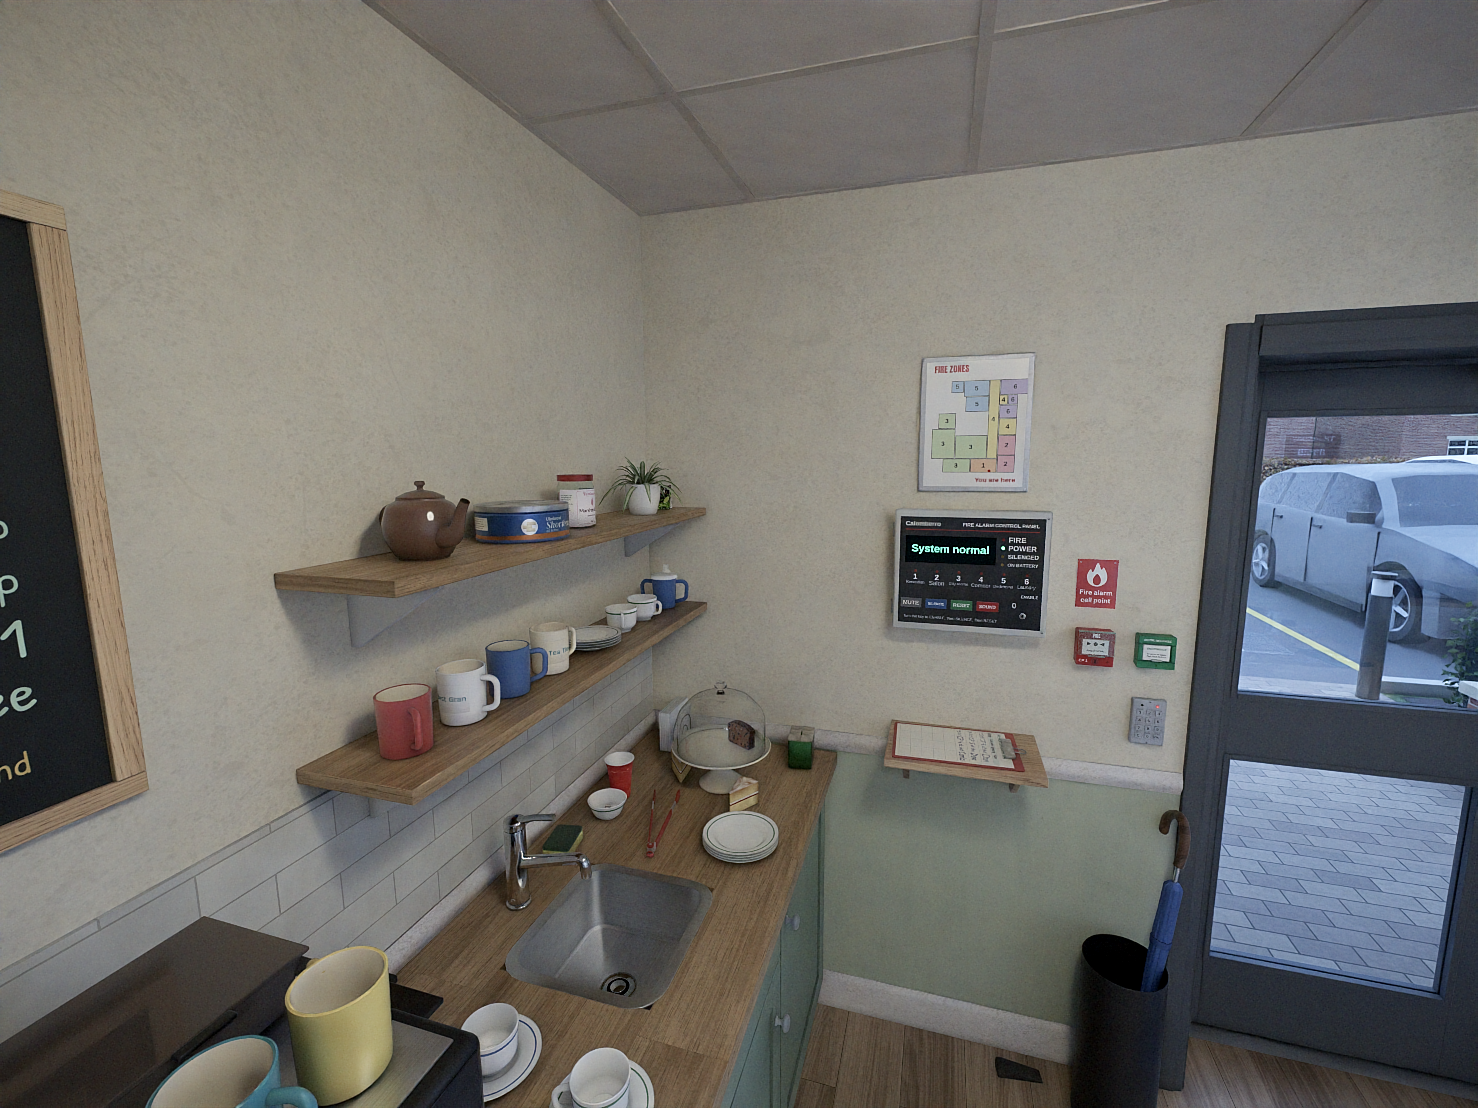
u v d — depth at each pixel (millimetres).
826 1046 2001
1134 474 1682
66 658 702
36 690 680
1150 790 1769
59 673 697
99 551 720
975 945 1985
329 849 1024
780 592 2015
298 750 976
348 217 1024
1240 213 1541
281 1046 638
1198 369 1609
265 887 927
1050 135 1499
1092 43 1162
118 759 744
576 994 1115
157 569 791
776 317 1901
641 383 2032
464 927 1276
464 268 1273
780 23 1101
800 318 1881
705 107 1367
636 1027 1051
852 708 1997
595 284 1747
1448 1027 1862
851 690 1990
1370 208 1469
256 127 885
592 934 1442
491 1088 936
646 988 1296
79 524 703
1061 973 1918
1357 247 1485
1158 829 1784
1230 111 1397
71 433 694
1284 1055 1959
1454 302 1448
